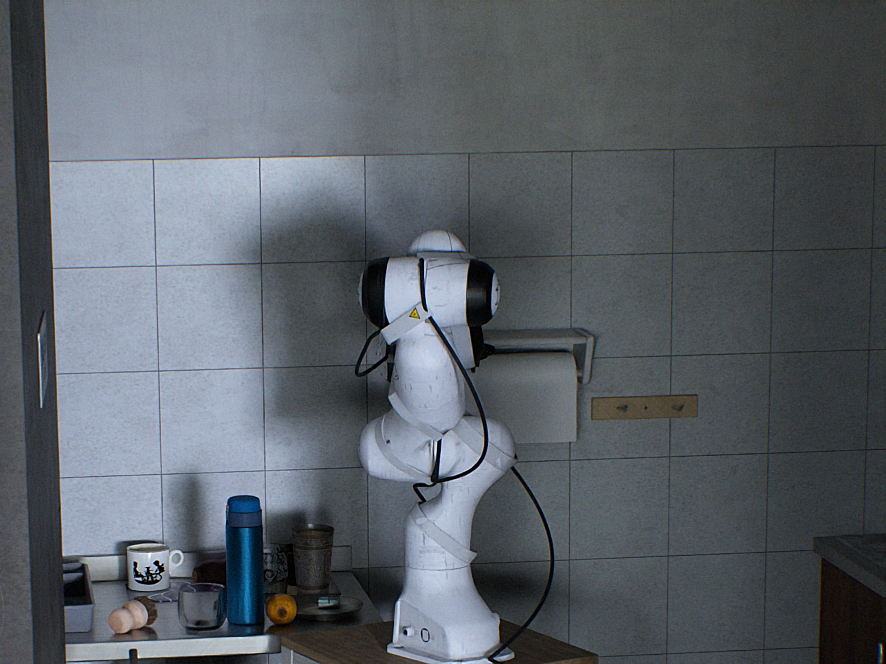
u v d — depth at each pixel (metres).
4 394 2.379
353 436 4.968
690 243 4.979
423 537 4.253
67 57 4.762
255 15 4.792
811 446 5.092
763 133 4.961
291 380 4.931
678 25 4.899
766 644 5.162
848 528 5.136
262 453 4.951
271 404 4.935
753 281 5.011
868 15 4.942
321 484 4.978
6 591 2.416
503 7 4.849
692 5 4.894
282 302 4.899
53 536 3.102
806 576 5.145
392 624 4.489
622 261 4.969
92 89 4.780
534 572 5.069
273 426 4.944
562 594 5.086
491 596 5.068
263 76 4.816
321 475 4.975
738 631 5.149
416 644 4.275
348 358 4.936
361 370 4.944
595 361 5.001
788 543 5.126
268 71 4.815
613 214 4.948
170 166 4.820
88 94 4.781
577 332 4.933
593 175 4.928
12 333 2.369
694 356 5.025
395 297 4.007
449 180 4.894
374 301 4.017
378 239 4.899
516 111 4.891
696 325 5.013
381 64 4.840
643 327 5.000
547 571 5.072
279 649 4.515
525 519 5.046
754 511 5.104
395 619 4.305
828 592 5.095
